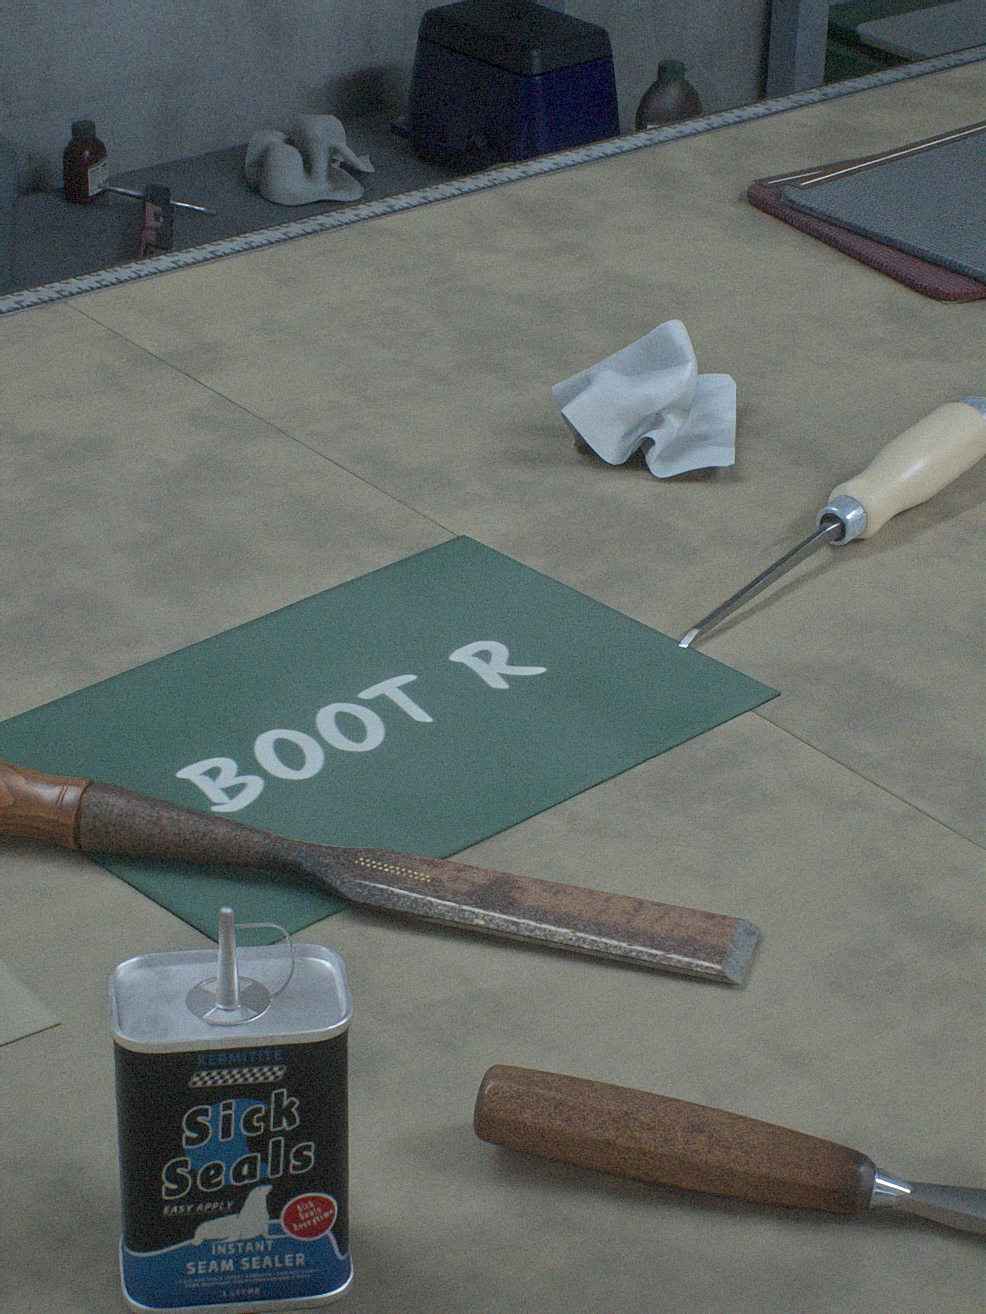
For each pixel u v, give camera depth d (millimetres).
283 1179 956
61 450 1532
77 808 1194
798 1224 1022
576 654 1358
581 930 1153
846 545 1459
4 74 3734
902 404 1602
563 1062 1098
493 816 1238
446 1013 1122
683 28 4413
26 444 1537
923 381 1628
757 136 1959
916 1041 1113
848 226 1793
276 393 1597
